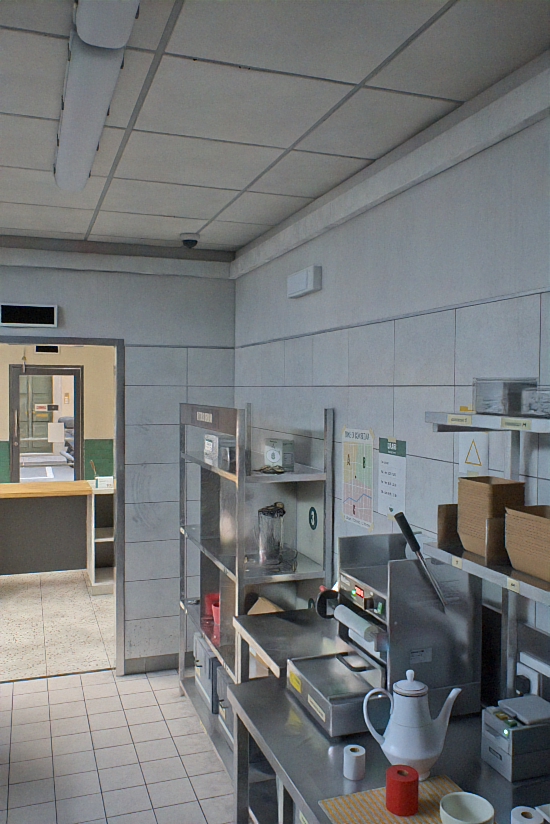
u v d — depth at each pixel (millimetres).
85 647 4984
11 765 3425
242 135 2525
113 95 2186
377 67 1998
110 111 2313
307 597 3434
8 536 6427
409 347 2546
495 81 2070
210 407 3475
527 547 1539
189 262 4525
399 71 2009
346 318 3055
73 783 3273
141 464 4506
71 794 3185
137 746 3614
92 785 3258
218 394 4661
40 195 3333
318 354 3340
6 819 2999
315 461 3380
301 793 1635
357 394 2947
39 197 3369
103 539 6208
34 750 3568
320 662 2160
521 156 1972
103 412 10089
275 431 3928
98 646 5005
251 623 2874
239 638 2930
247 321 4425
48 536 6542
